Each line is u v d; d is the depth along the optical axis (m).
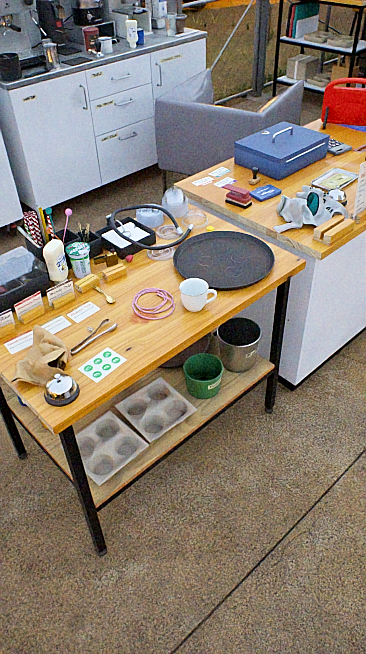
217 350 2.027
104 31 3.499
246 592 1.629
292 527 1.788
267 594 1.622
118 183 3.825
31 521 1.833
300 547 1.731
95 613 1.597
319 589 1.628
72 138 3.182
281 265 1.652
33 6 2.852
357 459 1.988
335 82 2.388
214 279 1.598
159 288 1.582
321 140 2.169
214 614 1.584
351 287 2.093
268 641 1.523
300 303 1.916
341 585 1.635
